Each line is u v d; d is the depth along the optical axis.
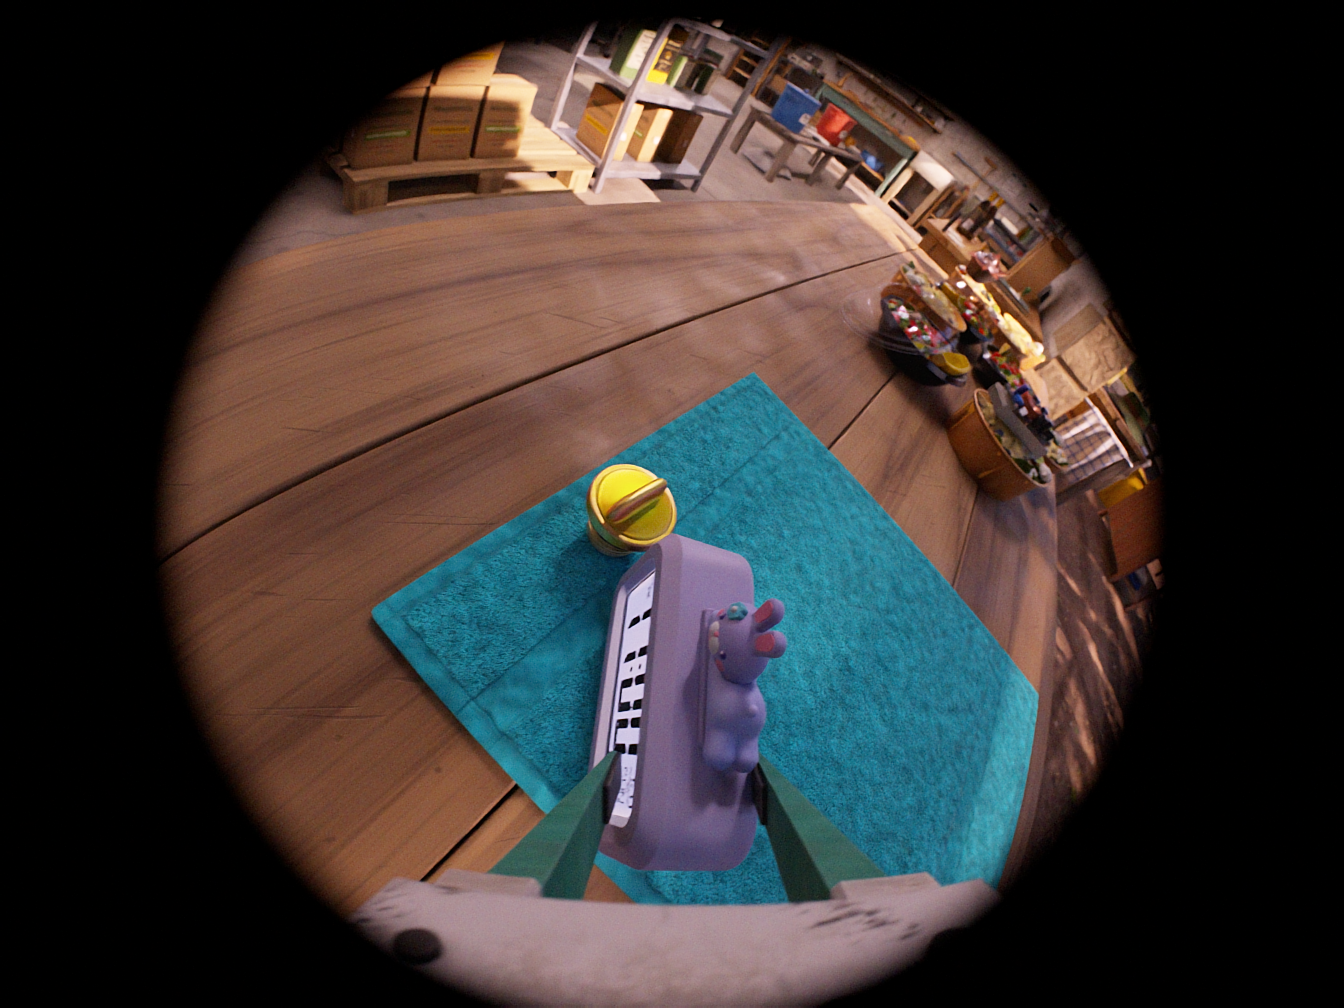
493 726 0.196
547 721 0.207
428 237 0.327
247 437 0.204
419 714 0.188
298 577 0.190
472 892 0.056
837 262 0.731
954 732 0.324
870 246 0.904
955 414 0.591
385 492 0.226
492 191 1.705
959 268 1.051
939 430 0.582
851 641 0.318
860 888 0.067
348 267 0.280
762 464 0.367
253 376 0.218
